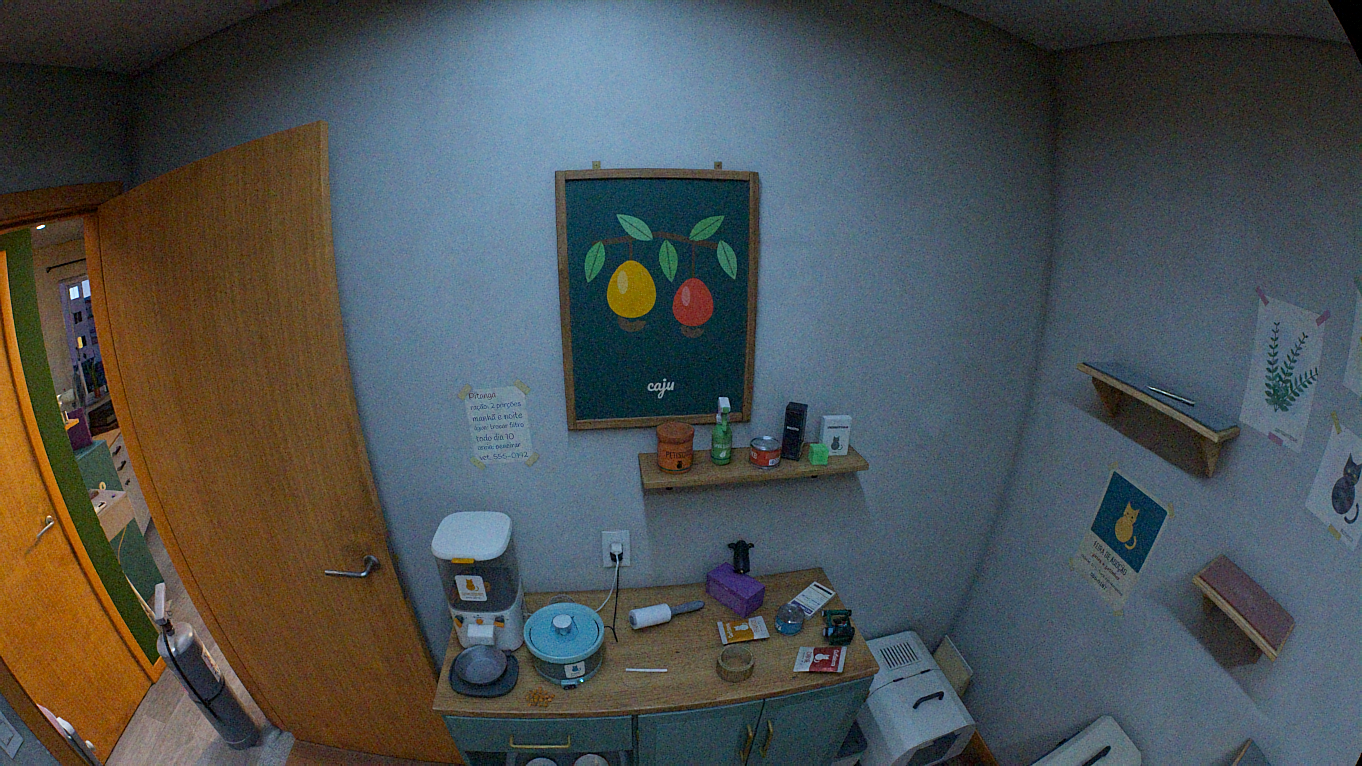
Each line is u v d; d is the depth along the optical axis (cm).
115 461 238.5
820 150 104.2
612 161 102.8
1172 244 68.9
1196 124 49.0
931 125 102.1
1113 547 94.5
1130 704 73.8
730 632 123.5
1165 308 75.2
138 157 83.3
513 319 113.8
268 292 90.2
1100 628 94.1
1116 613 88.9
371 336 111.9
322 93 88.7
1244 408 51.1
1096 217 94.6
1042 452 128.7
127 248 79.6
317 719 142.7
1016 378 130.8
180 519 108.2
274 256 87.6
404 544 133.6
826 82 97.9
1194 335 66.3
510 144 99.4
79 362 267.1
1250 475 48.5
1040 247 115.5
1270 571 37.9
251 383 96.9
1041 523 127.5
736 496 135.7
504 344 115.8
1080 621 103.2
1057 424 121.6
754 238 109.3
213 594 118.8
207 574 115.8
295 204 84.3
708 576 138.3
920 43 93.4
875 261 114.9
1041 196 109.6
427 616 144.1
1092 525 104.2
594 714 102.9
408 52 88.2
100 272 82.3
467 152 99.0
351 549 114.8
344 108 91.1
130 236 78.7
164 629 114.9
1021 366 129.5
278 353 95.3
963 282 118.3
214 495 106.3
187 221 80.9
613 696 106.7
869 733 136.0
